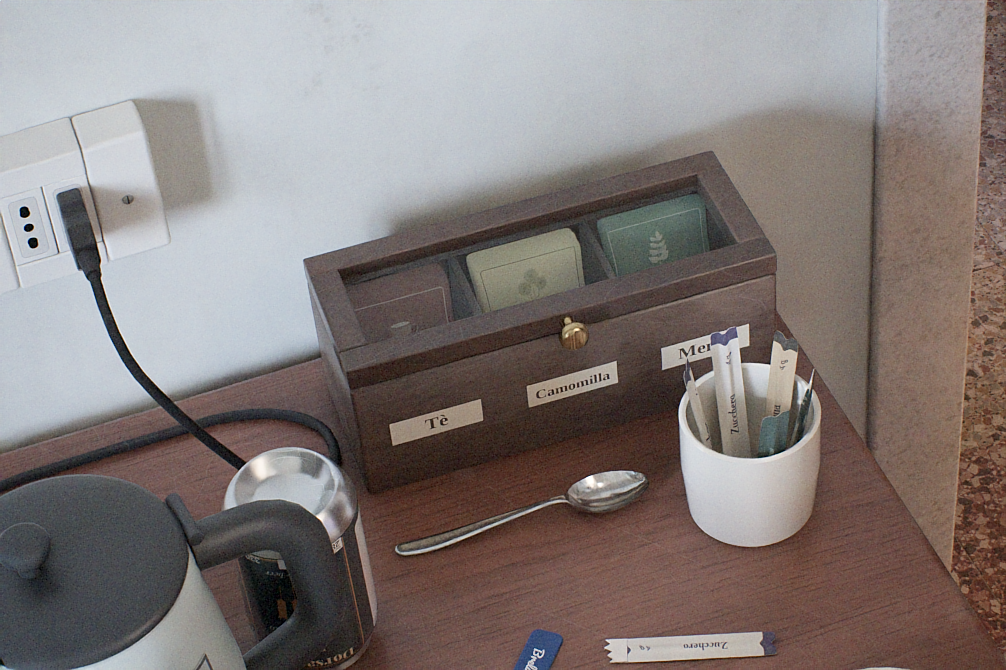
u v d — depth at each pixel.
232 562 1.166
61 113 1.232
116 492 1.056
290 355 1.394
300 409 1.347
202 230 1.313
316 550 1.085
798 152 1.427
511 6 1.286
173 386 1.379
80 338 1.332
